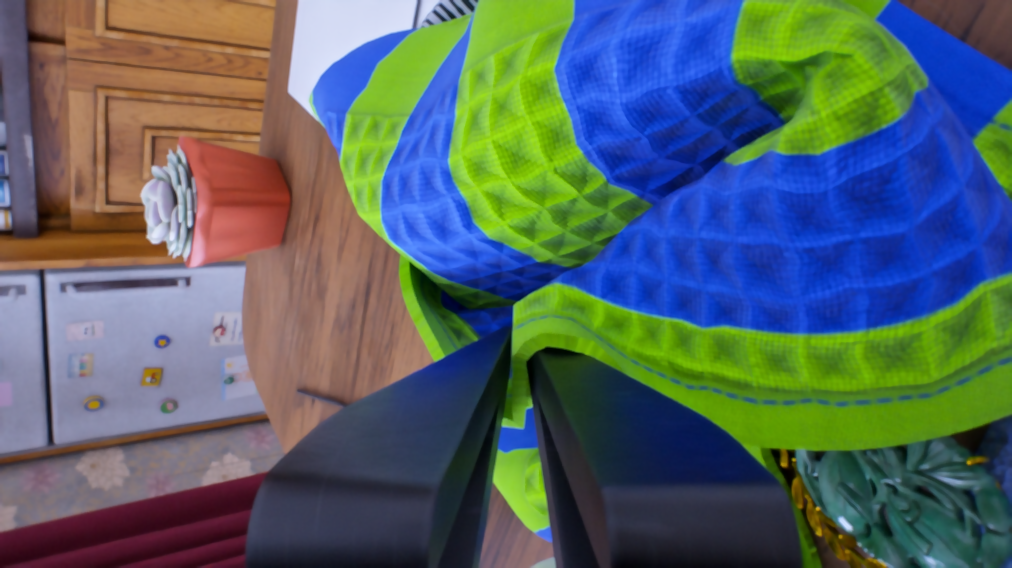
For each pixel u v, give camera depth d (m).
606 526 0.069
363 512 0.070
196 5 1.432
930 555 0.124
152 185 0.429
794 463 0.160
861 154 0.087
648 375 0.124
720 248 0.109
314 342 0.440
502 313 0.181
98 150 1.478
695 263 0.115
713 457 0.078
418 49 0.181
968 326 0.096
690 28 0.099
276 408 0.517
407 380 0.106
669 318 0.124
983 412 0.100
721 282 0.112
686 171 0.125
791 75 0.100
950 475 0.122
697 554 0.068
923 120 0.089
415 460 0.078
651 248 0.125
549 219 0.134
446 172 0.135
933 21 0.137
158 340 1.649
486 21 0.131
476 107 0.128
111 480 1.683
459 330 0.172
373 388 0.368
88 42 1.367
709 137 0.115
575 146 0.117
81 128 1.444
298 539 0.070
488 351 0.124
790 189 0.093
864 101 0.085
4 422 1.567
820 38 0.087
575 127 0.114
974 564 0.118
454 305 0.209
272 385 0.522
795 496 0.160
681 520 0.069
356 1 0.349
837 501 0.144
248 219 0.445
